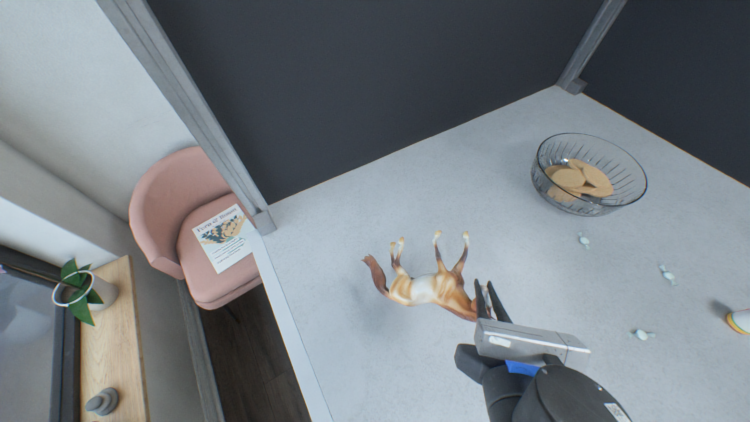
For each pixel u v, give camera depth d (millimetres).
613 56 813
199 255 1113
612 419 172
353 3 435
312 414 444
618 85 832
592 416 172
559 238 615
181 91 379
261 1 375
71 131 914
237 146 517
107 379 856
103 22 775
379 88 585
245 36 395
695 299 536
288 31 418
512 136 809
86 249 992
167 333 1143
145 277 1188
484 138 805
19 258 864
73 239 940
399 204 675
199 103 393
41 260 931
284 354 1309
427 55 584
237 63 415
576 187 628
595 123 836
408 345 497
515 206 667
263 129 519
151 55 333
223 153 480
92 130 942
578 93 918
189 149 1095
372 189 703
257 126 508
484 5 564
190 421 1017
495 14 595
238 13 372
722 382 458
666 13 685
